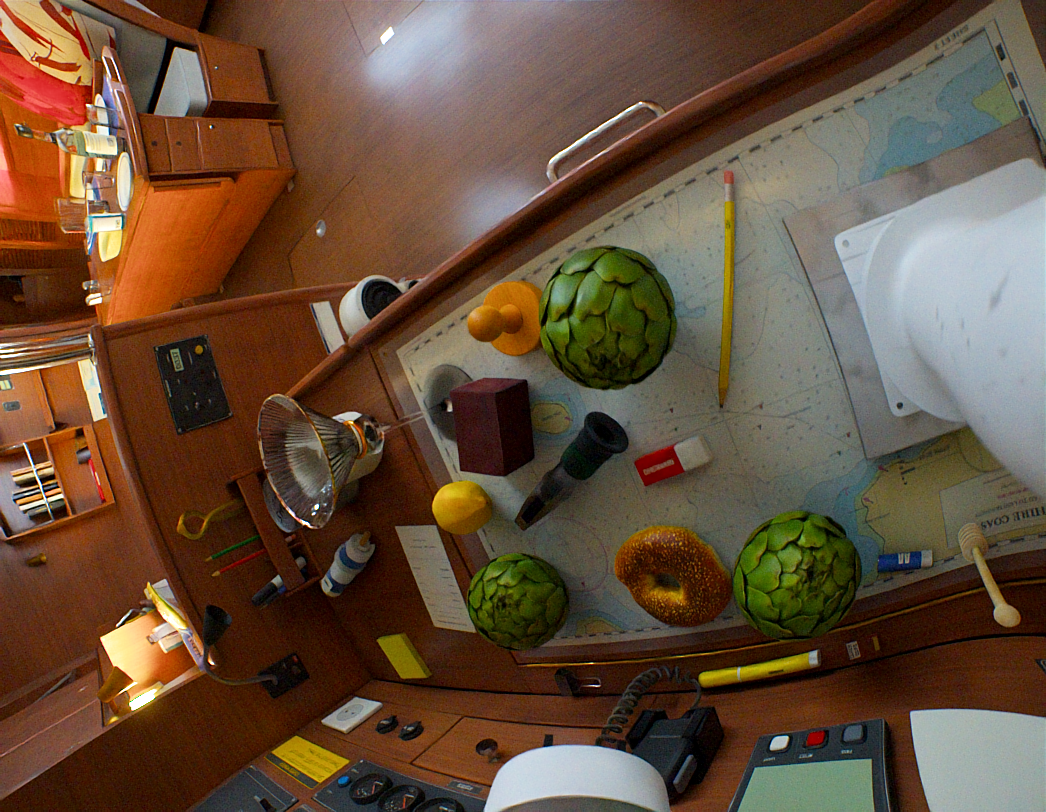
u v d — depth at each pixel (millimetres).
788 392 356
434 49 1362
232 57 1668
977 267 89
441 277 469
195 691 574
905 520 321
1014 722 200
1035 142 209
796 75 280
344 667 793
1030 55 212
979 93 225
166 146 1359
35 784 427
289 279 2018
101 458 2337
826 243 300
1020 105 218
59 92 1392
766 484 381
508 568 453
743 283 355
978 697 254
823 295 311
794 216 307
